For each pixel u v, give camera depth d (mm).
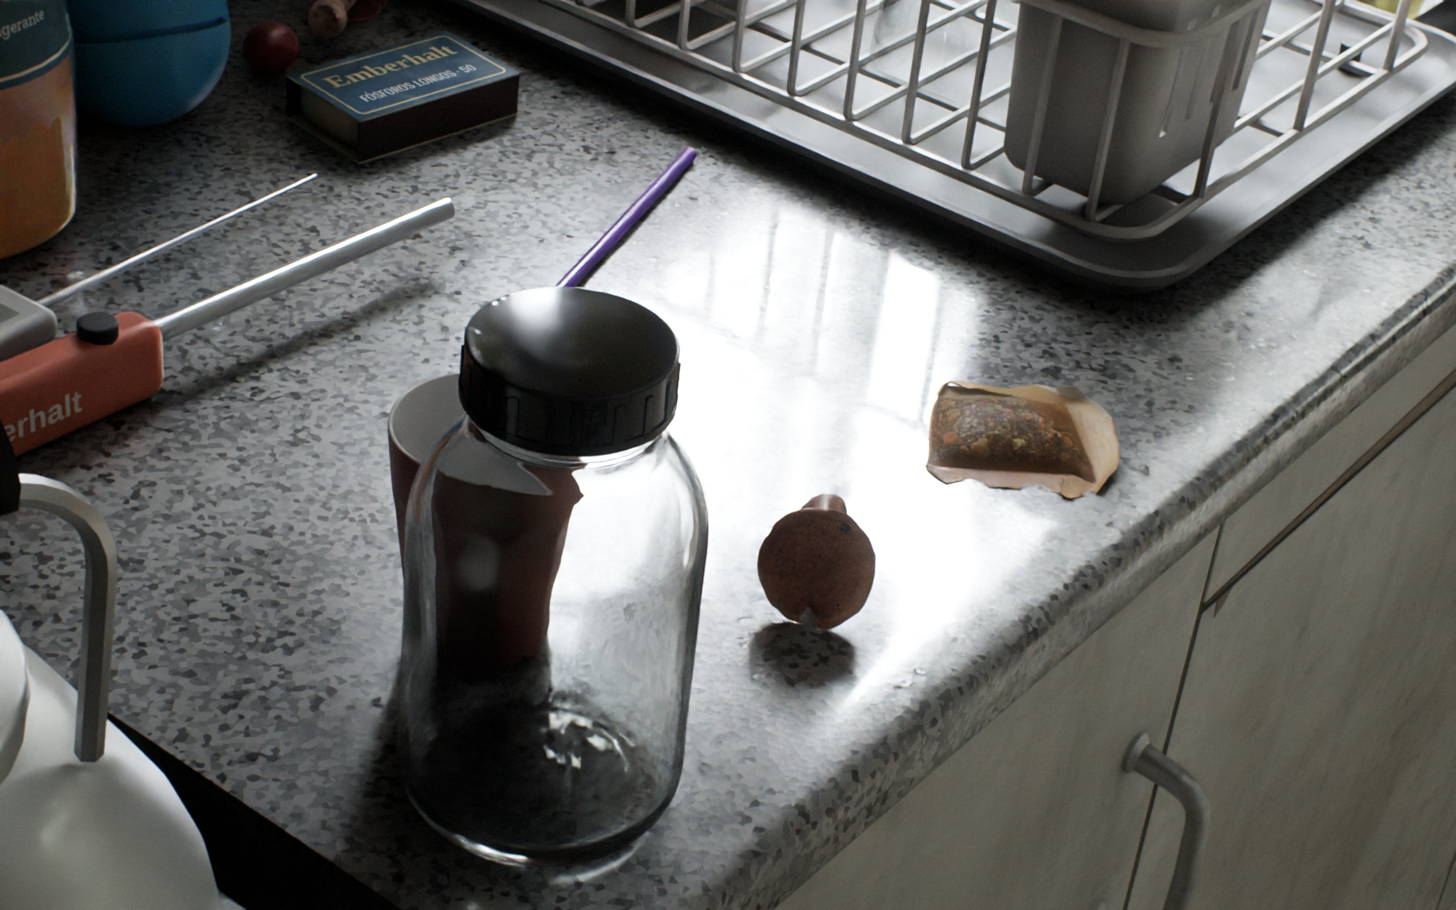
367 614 773
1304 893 1414
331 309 923
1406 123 1155
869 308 963
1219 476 893
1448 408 1226
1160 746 1071
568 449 615
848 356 931
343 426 859
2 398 804
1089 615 836
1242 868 1275
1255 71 1177
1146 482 879
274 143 1029
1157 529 861
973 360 938
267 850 699
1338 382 959
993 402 900
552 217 999
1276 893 1359
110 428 844
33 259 932
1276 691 1187
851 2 1201
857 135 1046
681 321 941
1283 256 1033
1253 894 1317
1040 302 981
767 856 704
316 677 745
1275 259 1030
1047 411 898
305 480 830
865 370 924
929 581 816
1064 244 1017
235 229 966
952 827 903
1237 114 1049
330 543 802
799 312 955
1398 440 1176
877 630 791
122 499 811
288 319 914
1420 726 1480
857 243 1007
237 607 769
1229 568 1045
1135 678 1004
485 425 621
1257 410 928
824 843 731
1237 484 907
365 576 789
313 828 691
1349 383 967
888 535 836
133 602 767
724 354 924
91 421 839
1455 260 1045
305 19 1132
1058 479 874
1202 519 891
